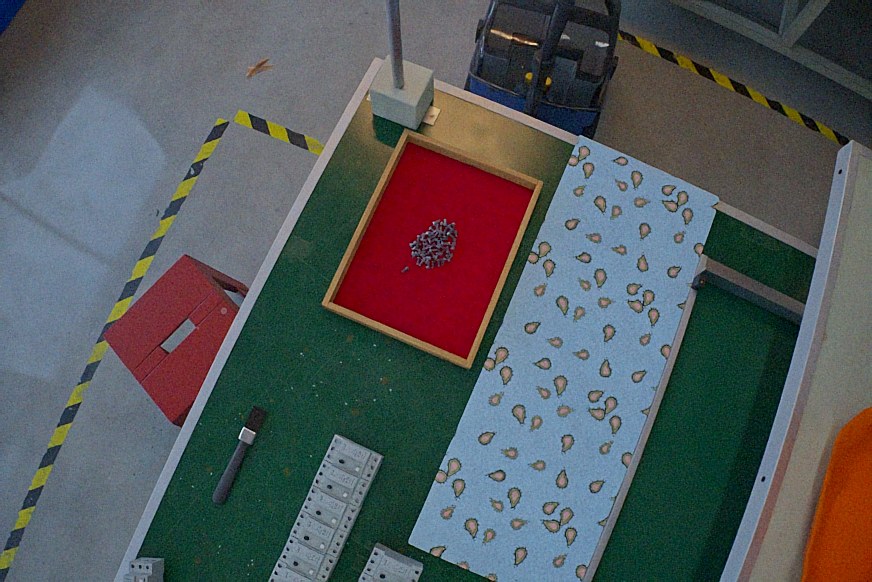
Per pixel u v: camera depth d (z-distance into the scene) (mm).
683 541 904
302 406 963
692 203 1026
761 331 982
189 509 925
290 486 933
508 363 972
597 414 952
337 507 861
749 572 577
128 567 900
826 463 603
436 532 912
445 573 900
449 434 951
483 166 1033
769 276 1005
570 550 903
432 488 928
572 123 1723
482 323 959
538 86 1492
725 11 1816
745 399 955
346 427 955
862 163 688
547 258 1012
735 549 607
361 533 916
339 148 1067
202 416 960
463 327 983
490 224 1023
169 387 1260
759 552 583
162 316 1297
